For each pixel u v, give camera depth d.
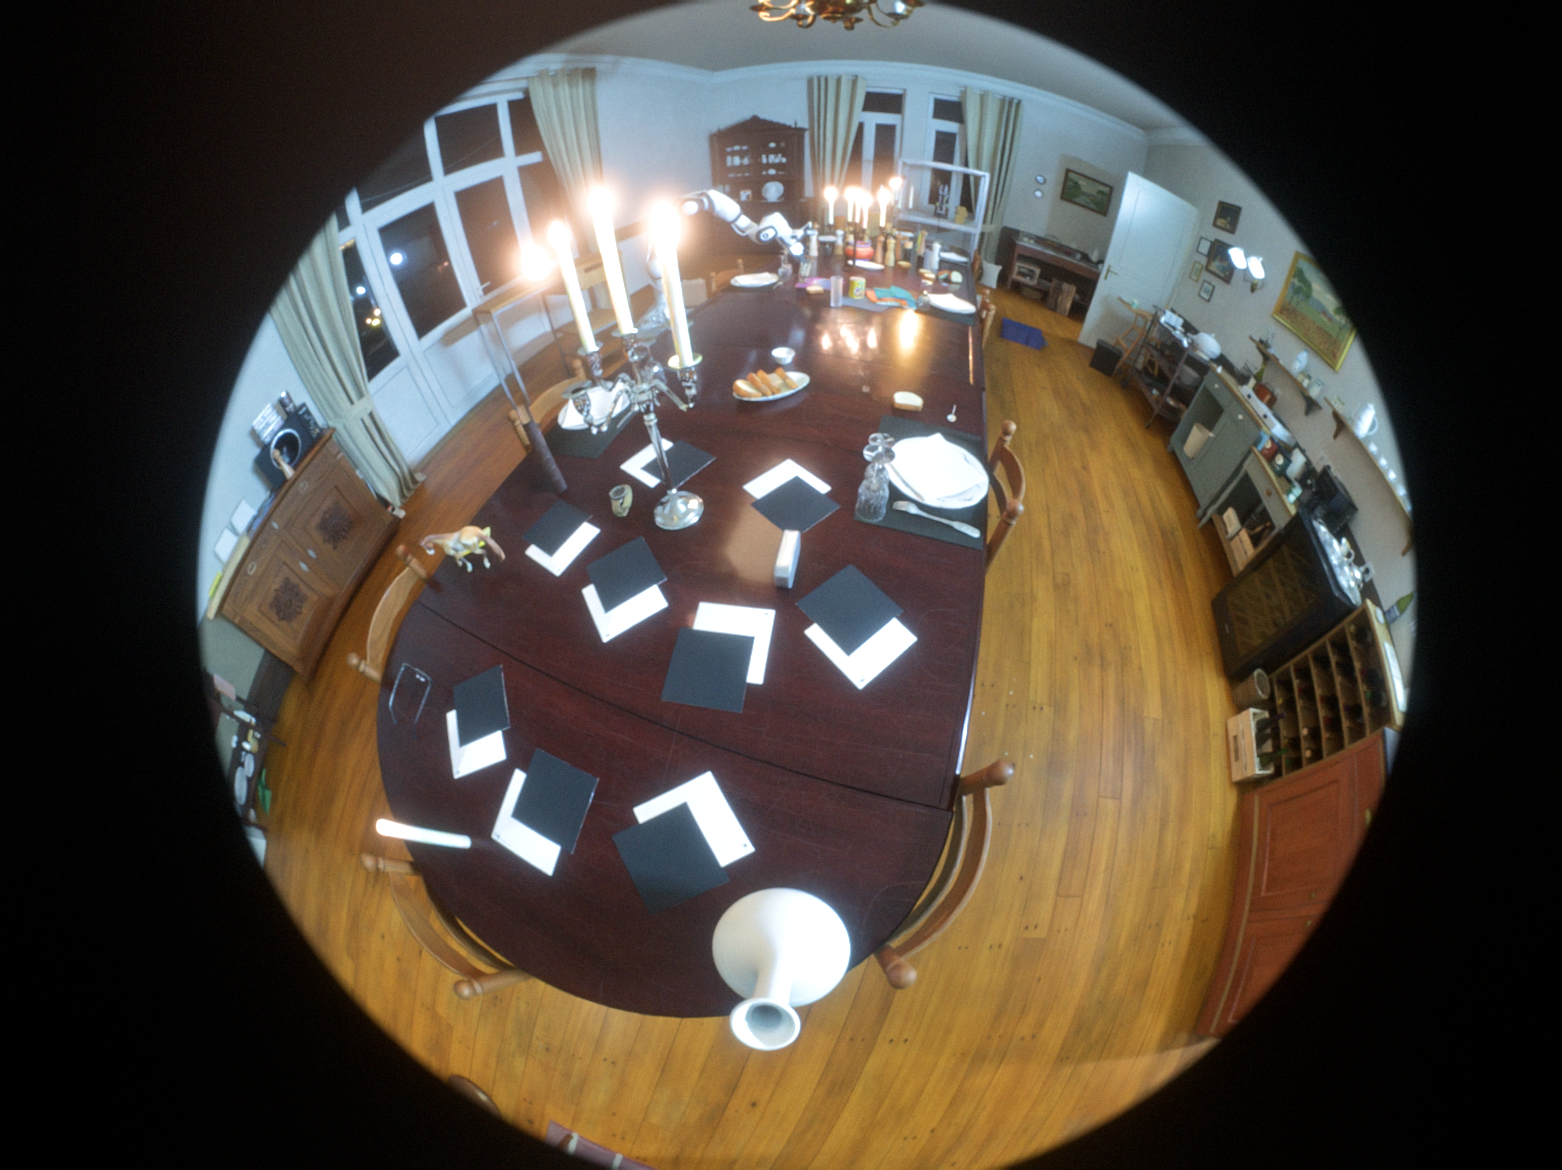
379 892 0.844
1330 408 0.858
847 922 0.509
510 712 0.674
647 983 0.434
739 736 0.674
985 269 4.320
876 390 1.239
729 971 0.356
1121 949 0.875
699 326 1.566
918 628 0.785
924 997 0.896
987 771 0.559
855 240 1.921
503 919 0.456
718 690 0.716
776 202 4.163
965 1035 0.788
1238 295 1.485
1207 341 1.805
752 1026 0.204
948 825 0.590
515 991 0.786
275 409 0.777
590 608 0.803
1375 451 0.546
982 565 0.875
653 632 0.777
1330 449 0.931
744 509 0.946
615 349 2.625
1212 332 1.988
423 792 0.558
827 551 0.881
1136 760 1.296
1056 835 1.178
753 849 0.573
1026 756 1.349
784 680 0.729
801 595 0.823
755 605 0.810
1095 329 3.346
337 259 0.724
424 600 0.809
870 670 0.739
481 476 2.218
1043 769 1.318
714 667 0.739
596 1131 0.432
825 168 3.769
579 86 1.314
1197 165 1.142
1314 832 0.554
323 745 1.154
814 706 0.704
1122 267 2.596
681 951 0.473
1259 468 1.377
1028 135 2.552
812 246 2.296
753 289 1.853
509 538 0.912
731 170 4.090
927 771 0.641
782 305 1.694
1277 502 1.234
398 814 0.519
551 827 0.565
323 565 1.380
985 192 2.979
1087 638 1.607
